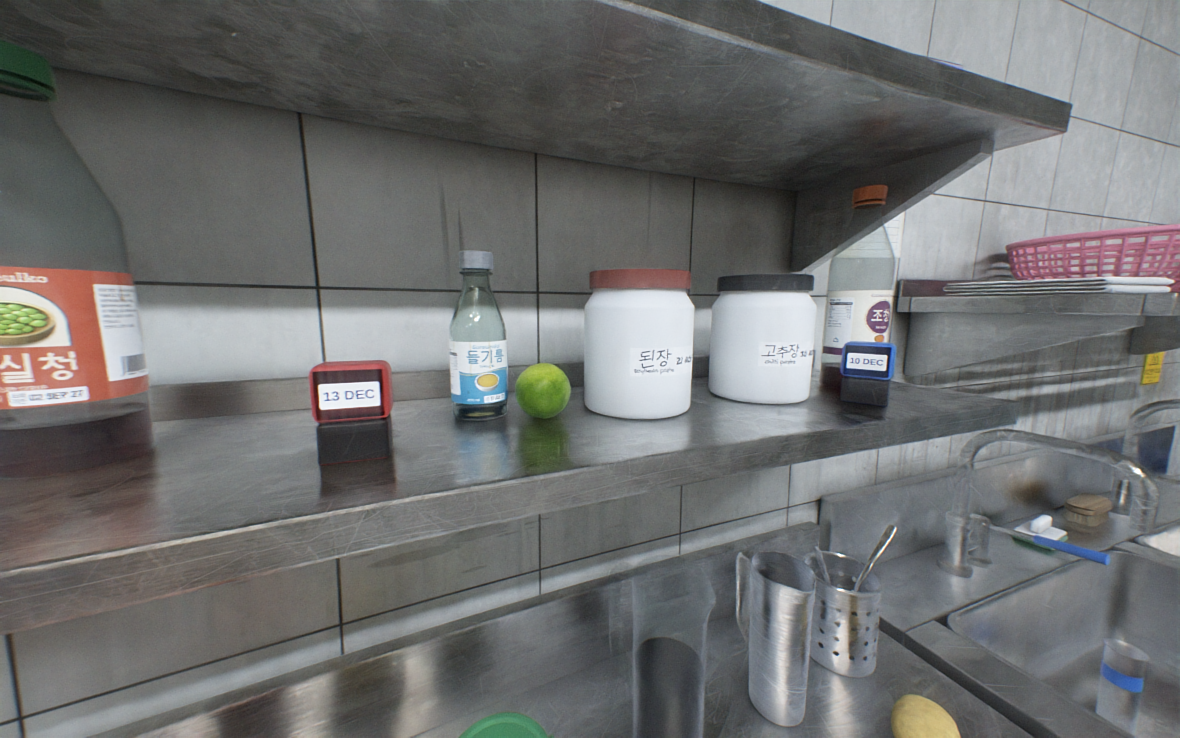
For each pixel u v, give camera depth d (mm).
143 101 405
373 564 536
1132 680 785
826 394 564
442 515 271
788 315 483
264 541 235
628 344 416
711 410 473
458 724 567
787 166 590
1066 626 949
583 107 412
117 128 401
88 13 303
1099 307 637
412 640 544
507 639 588
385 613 550
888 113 433
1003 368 1067
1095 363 1244
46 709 437
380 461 318
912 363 896
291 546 240
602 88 377
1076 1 968
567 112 423
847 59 356
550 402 410
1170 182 1260
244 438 373
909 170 571
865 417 453
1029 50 930
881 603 800
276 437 375
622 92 383
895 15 768
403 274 505
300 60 346
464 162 517
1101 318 669
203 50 339
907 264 876
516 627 592
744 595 659
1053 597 909
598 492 315
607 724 566
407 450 341
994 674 662
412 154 494
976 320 799
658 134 476
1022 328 746
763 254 724
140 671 460
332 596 522
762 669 571
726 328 515
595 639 648
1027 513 1138
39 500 264
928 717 534
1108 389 1295
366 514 253
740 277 500
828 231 675
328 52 333
